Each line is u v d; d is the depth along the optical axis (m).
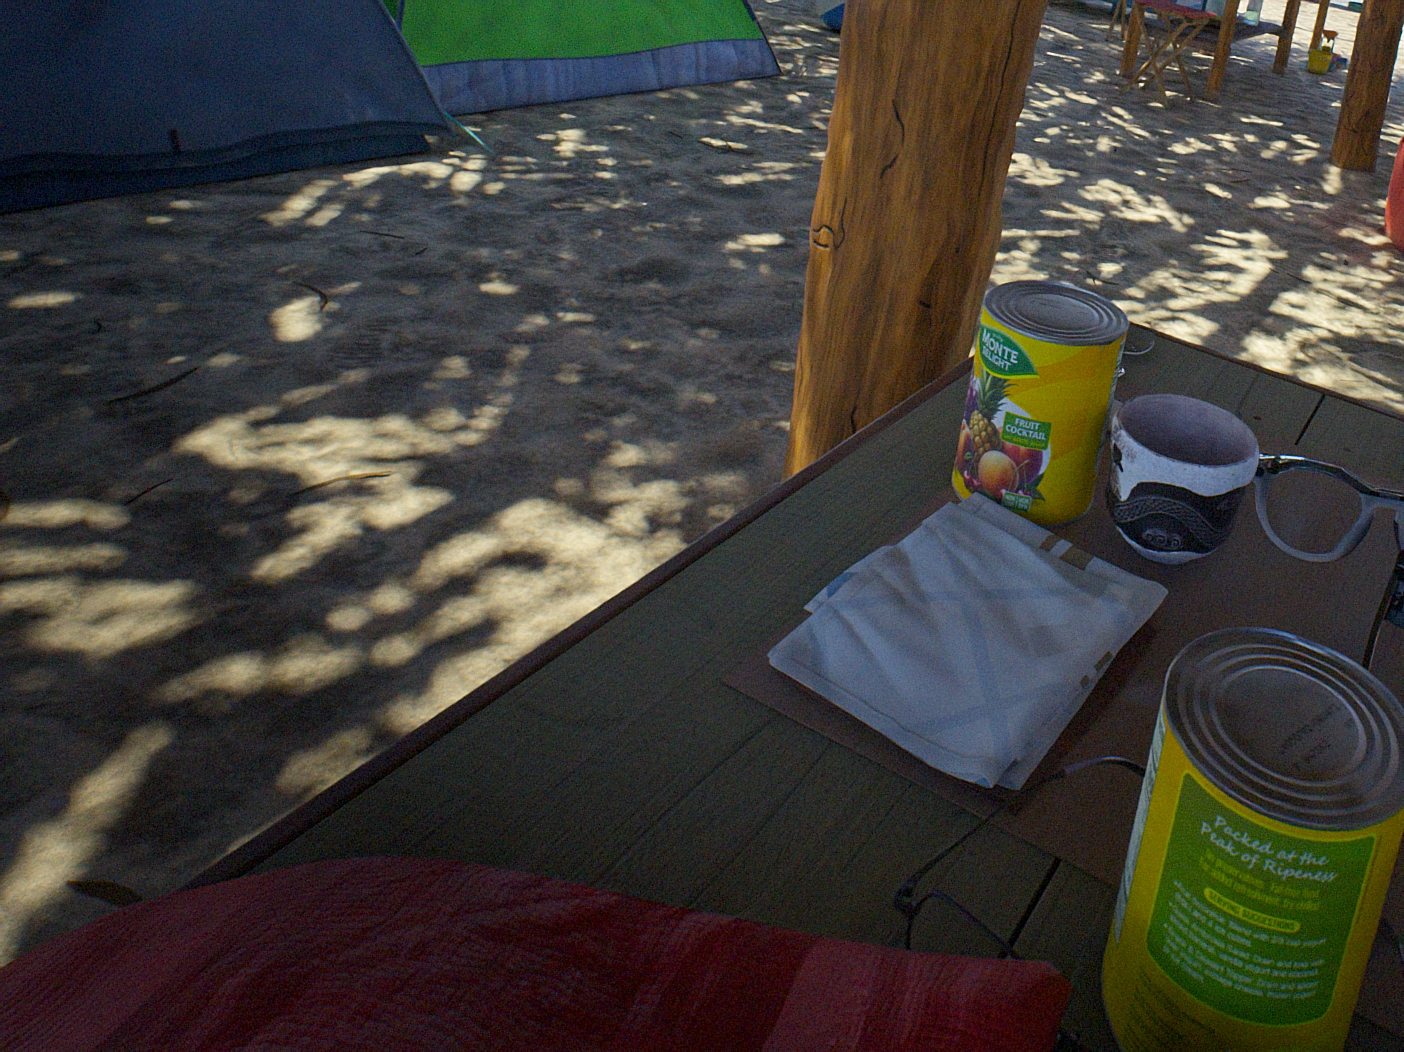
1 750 1.166
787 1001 0.293
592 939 0.306
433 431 1.833
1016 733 0.421
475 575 1.539
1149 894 0.328
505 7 3.556
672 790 0.393
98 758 1.177
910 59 1.210
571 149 3.235
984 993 0.288
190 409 1.759
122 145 2.404
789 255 2.793
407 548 1.565
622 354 2.183
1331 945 0.312
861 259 1.249
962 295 1.280
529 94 3.529
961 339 1.319
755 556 0.520
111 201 2.373
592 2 3.848
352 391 1.892
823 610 0.473
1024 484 0.574
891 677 0.448
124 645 1.320
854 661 0.453
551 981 0.291
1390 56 4.652
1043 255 3.136
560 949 0.300
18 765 1.155
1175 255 3.361
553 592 1.538
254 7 2.691
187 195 2.468
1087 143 4.430
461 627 1.444
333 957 0.280
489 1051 0.270
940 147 1.223
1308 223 3.947
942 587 0.495
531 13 3.628
